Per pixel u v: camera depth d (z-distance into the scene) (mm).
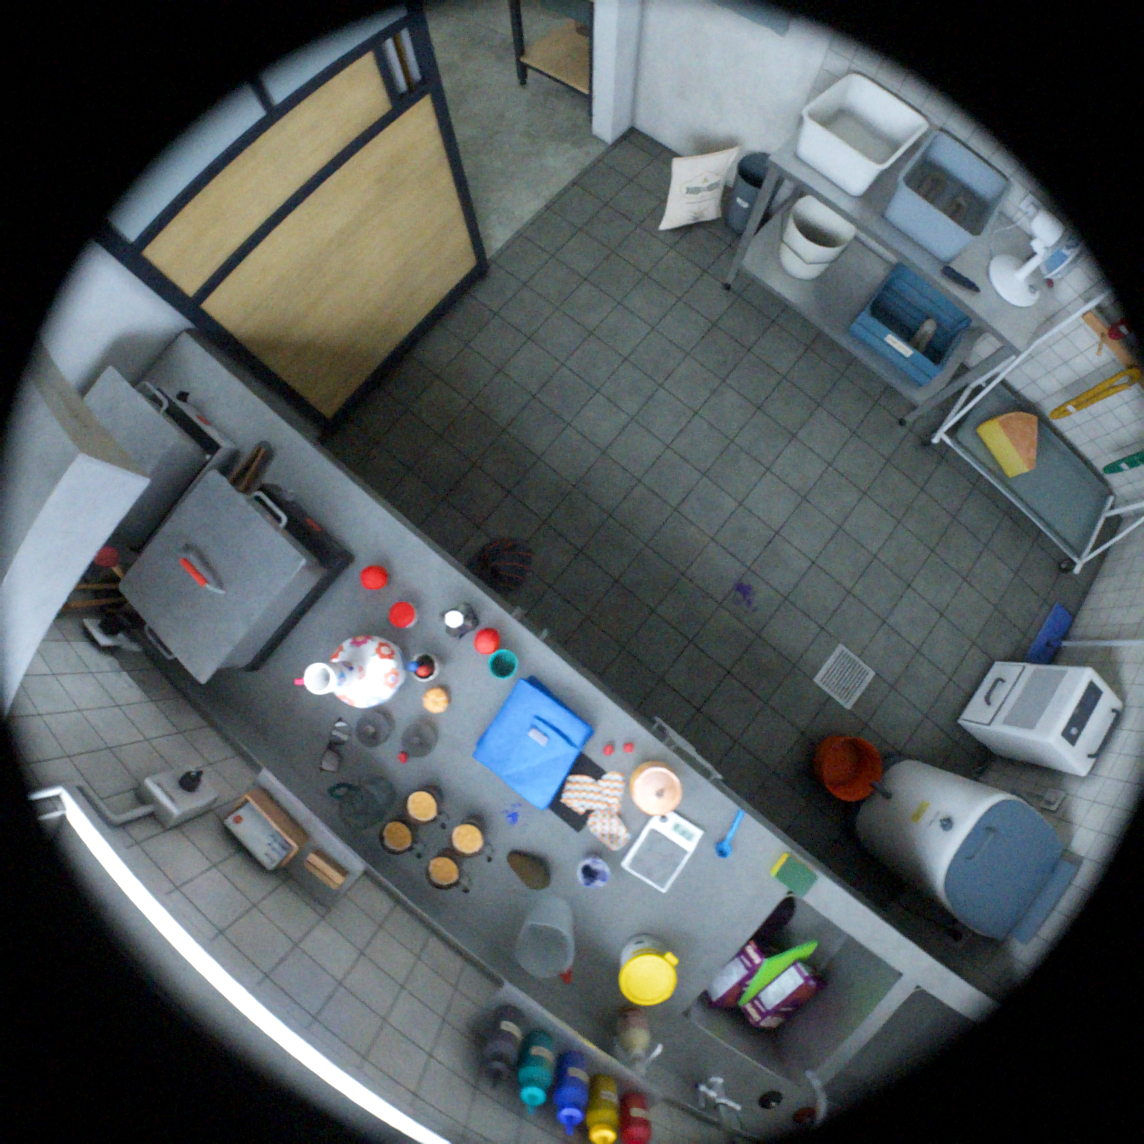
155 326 1285
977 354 2207
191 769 911
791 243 1979
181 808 813
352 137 1335
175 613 1049
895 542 2204
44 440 416
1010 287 1530
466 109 2470
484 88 2489
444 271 2117
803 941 1418
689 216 2285
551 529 2207
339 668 992
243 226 1270
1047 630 2140
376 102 1303
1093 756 1544
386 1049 734
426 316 2225
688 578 2184
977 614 2168
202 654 1039
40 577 461
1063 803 1617
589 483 2230
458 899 1190
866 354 2094
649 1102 887
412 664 1135
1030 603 2174
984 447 2125
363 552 1285
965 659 2145
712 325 2317
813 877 1166
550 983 1166
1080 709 1589
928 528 2212
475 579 1848
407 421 2261
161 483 1153
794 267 2074
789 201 2182
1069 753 1574
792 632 2159
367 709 1241
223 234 1237
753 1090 1128
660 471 2237
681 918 1186
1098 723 1584
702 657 2146
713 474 2236
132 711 968
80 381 1182
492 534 2204
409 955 977
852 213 1582
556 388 2280
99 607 1147
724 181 2164
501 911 1187
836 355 2304
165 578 1057
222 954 655
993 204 1480
